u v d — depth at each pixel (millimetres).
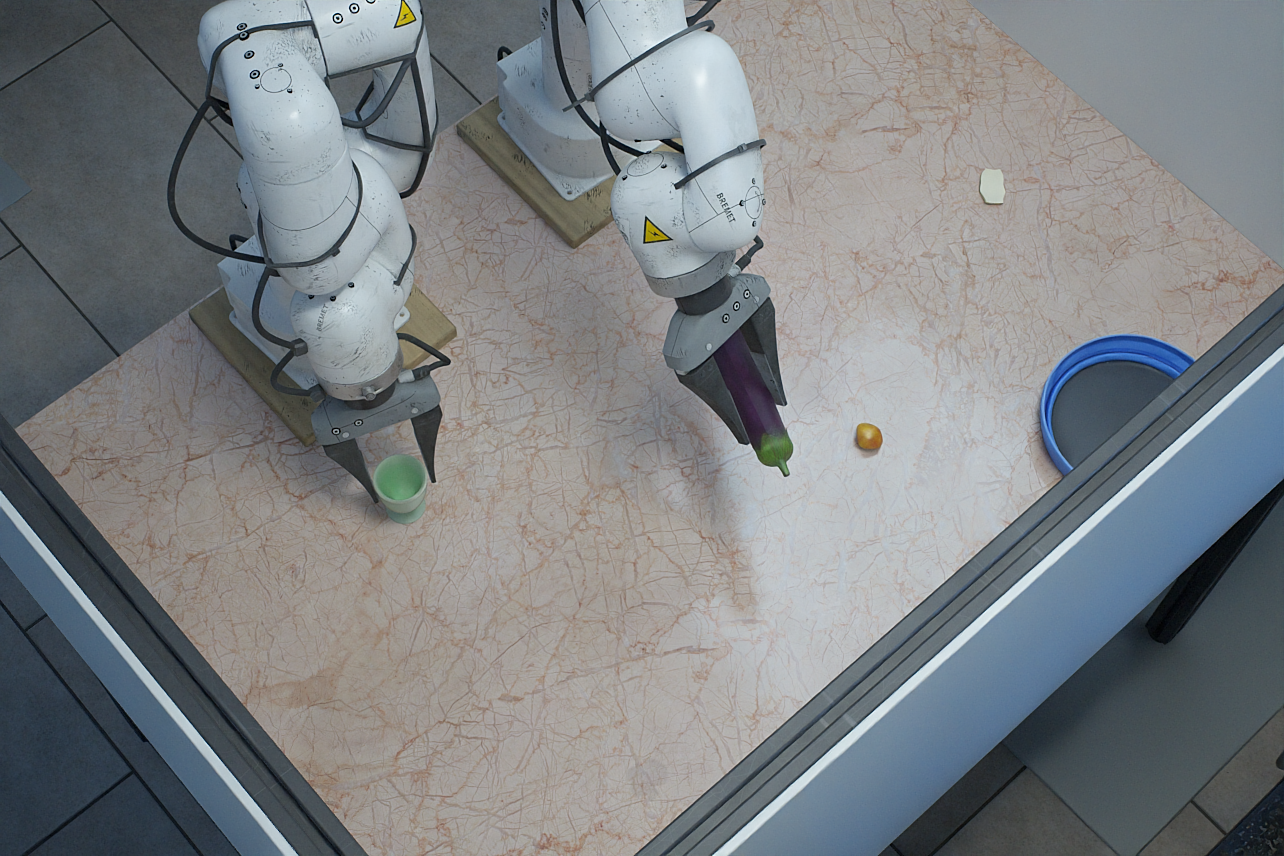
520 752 1760
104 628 1169
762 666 1802
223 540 1843
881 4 2144
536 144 1988
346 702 1776
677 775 1754
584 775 1752
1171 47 1930
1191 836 2519
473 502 1868
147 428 1893
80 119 2964
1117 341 1939
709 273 1590
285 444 1889
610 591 1831
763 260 1995
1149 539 1472
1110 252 2010
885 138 2066
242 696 1776
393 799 1738
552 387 1924
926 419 1920
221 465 1878
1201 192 2034
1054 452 1874
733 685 1793
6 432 1225
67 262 2853
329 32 1505
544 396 1920
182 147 1539
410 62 1543
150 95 2987
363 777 1746
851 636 1817
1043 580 1227
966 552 1858
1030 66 2112
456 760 1755
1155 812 2523
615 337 1951
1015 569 1201
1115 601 1616
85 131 2955
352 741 1760
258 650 1796
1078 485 1228
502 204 2017
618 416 1912
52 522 1206
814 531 1863
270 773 1140
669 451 1897
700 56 1507
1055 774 2542
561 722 1773
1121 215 2031
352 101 2992
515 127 2011
